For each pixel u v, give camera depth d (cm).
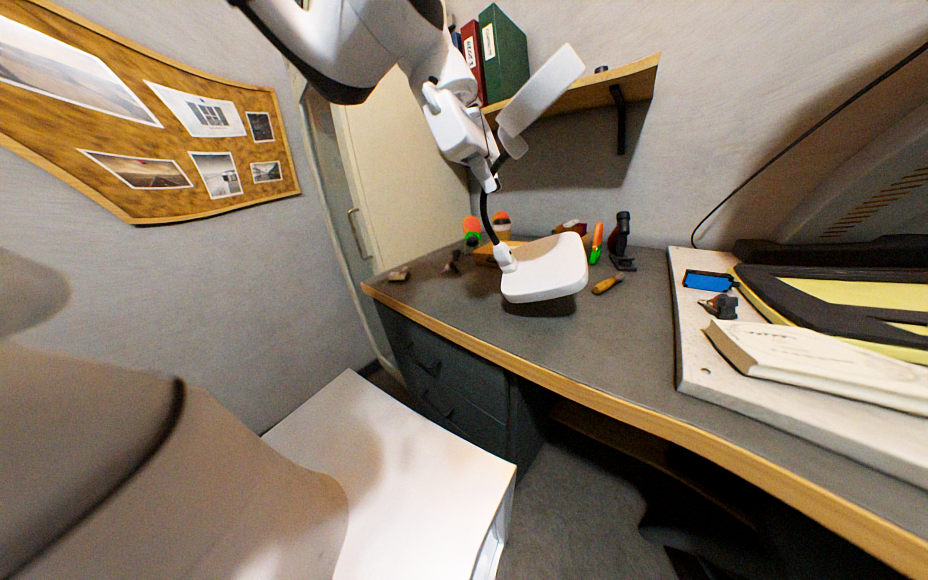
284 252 95.8
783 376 16.2
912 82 32.1
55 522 7.7
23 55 48.9
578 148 64.6
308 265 105.8
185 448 9.9
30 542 7.6
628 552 52.5
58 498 7.6
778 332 18.9
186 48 58.7
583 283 30.4
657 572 50.2
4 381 6.6
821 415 14.8
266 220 86.7
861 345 18.6
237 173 72.6
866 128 33.7
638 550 52.6
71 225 52.7
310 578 14.3
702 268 39.6
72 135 51.1
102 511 8.3
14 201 50.0
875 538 13.2
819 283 27.0
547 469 79.6
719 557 38.7
